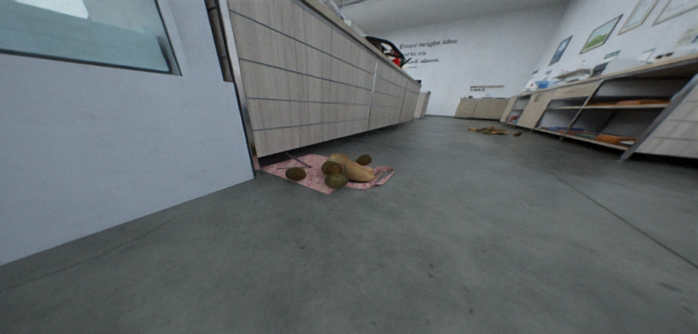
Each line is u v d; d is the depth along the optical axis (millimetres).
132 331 241
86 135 361
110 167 400
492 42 5789
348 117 1317
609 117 2320
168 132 467
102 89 360
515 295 311
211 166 583
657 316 287
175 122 473
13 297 275
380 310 279
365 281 324
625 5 2756
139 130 421
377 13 5787
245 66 599
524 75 5735
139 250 369
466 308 287
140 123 419
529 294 314
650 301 311
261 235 425
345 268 348
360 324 260
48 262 334
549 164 1131
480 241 436
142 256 355
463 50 6203
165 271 327
